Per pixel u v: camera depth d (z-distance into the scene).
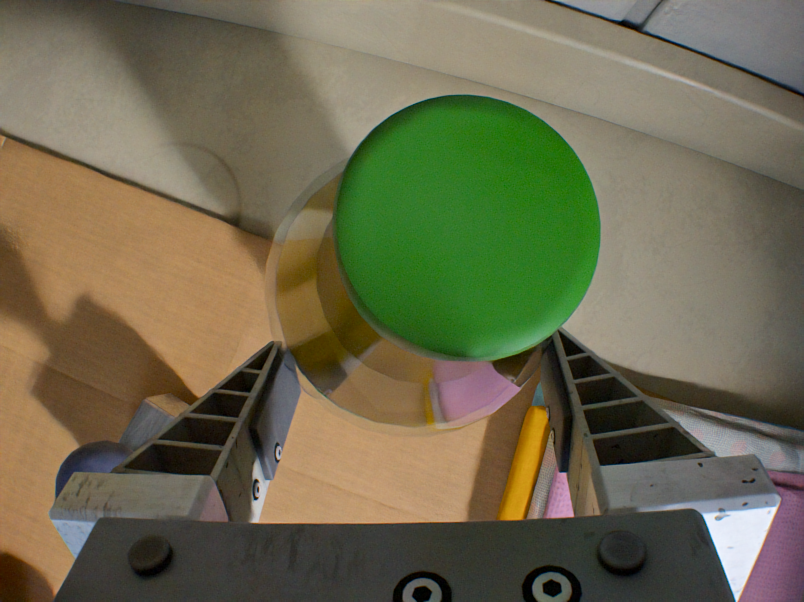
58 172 0.272
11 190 0.269
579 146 0.300
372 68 0.295
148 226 0.273
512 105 0.068
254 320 0.274
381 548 0.076
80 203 0.271
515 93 0.300
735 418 0.279
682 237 0.301
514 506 0.259
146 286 0.271
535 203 0.067
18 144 0.271
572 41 0.242
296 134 0.288
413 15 0.250
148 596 0.071
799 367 0.301
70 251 0.269
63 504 0.096
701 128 0.280
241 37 0.290
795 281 0.306
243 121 0.286
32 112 0.277
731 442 0.272
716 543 0.088
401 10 0.248
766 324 0.302
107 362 0.266
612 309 0.294
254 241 0.277
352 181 0.065
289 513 0.268
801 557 0.272
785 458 0.274
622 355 0.293
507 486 0.262
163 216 0.274
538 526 0.076
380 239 0.065
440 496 0.274
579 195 0.068
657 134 0.300
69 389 0.263
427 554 0.074
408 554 0.074
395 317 0.065
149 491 0.098
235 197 0.283
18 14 0.281
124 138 0.281
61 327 0.266
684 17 0.231
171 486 0.099
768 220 0.307
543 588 0.067
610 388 0.124
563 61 0.257
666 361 0.294
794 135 0.257
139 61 0.285
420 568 0.072
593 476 0.094
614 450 0.108
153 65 0.285
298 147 0.288
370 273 0.065
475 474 0.277
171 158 0.282
